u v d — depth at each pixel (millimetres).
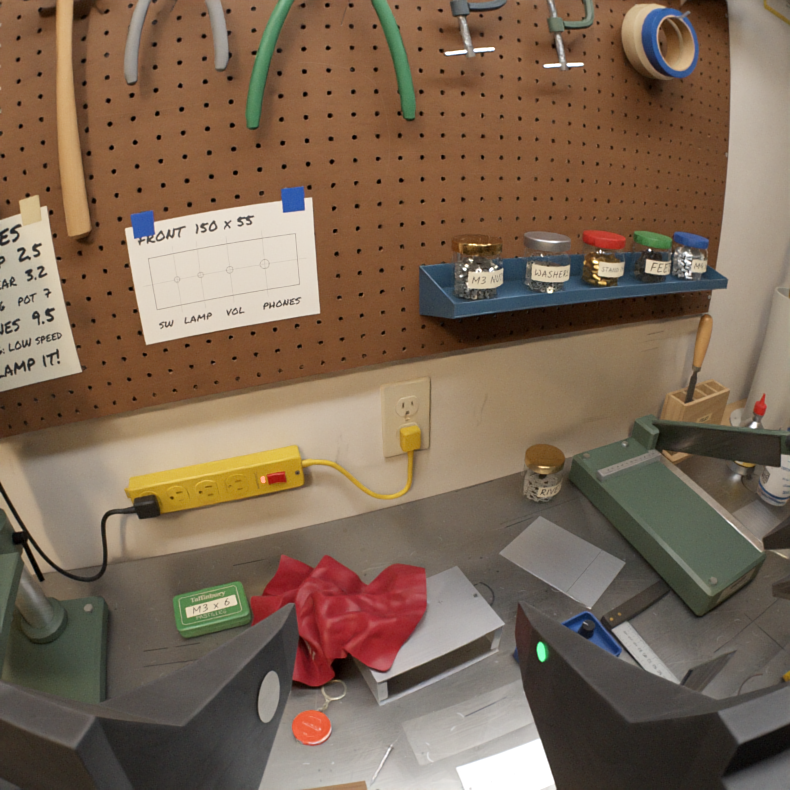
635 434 795
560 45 470
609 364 799
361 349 608
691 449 691
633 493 681
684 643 500
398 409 687
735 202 740
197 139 434
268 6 387
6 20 282
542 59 501
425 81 479
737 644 480
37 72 330
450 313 525
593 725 69
